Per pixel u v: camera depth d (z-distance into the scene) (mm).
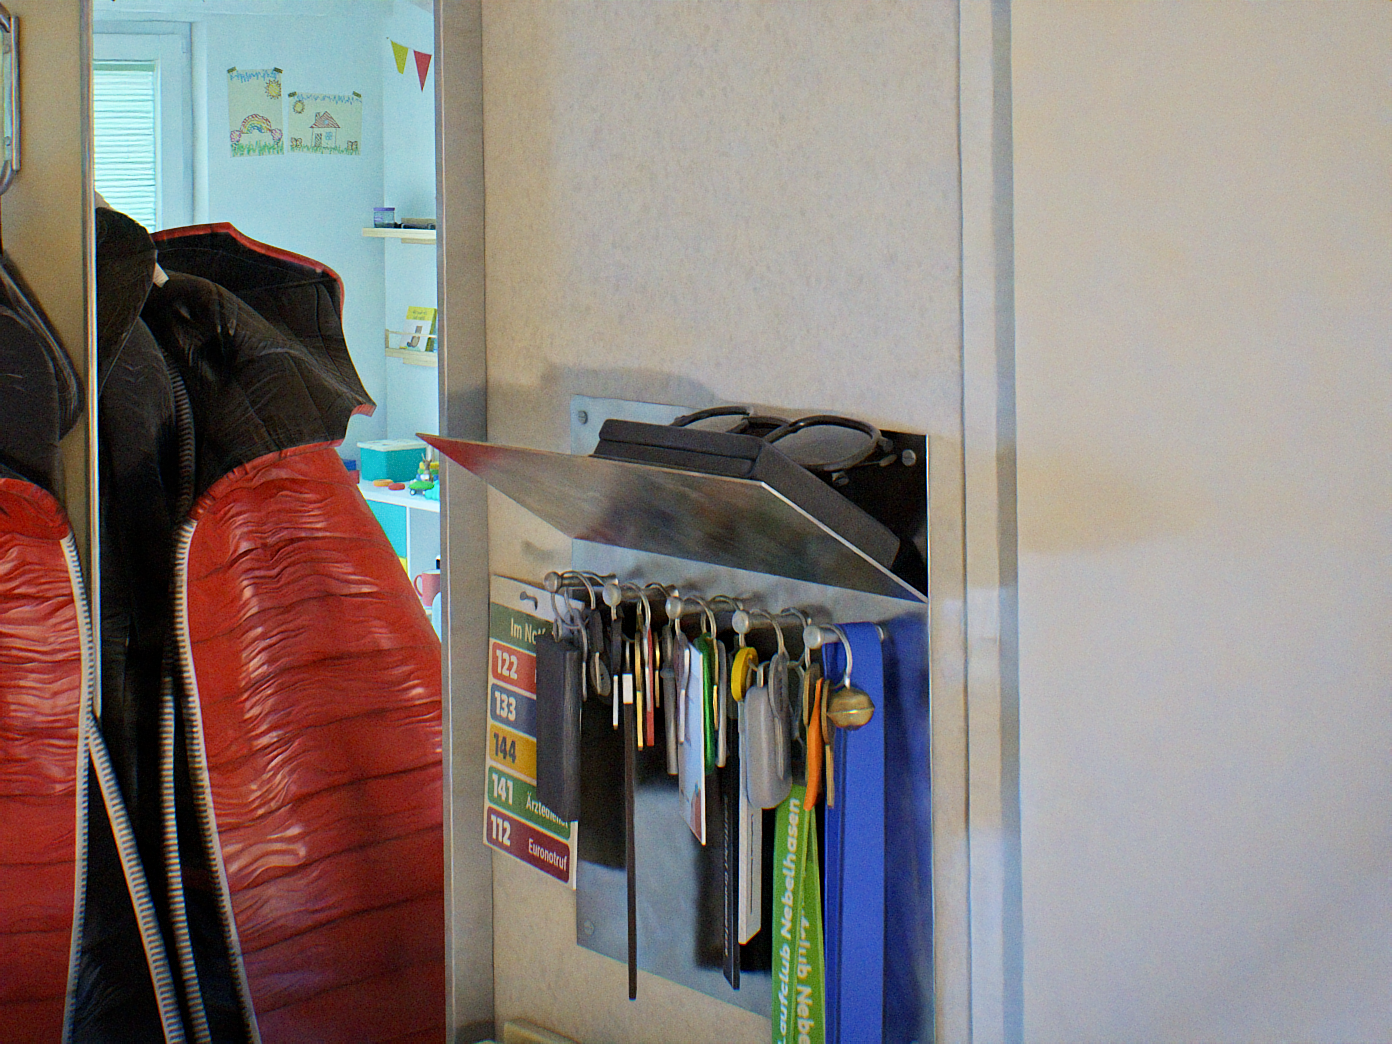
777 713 1139
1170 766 984
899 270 1124
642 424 1132
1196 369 973
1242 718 958
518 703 1328
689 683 1191
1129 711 1000
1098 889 1013
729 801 1192
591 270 1293
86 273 1658
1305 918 937
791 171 1177
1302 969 938
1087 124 1013
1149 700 992
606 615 1265
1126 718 1001
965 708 1095
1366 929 916
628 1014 1275
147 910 1586
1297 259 937
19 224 1748
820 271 1163
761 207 1193
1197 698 974
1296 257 937
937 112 1105
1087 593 1016
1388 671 908
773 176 1187
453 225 1349
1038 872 1037
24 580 1594
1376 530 911
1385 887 910
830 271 1158
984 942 1082
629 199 1269
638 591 1219
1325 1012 930
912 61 1116
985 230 1078
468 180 1355
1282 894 944
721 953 1217
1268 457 947
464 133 1354
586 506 1224
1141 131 992
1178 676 981
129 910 1591
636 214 1265
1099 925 1012
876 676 1121
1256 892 953
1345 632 922
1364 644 916
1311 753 934
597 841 1290
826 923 1120
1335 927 926
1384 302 908
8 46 1742
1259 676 951
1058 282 1026
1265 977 951
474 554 1356
